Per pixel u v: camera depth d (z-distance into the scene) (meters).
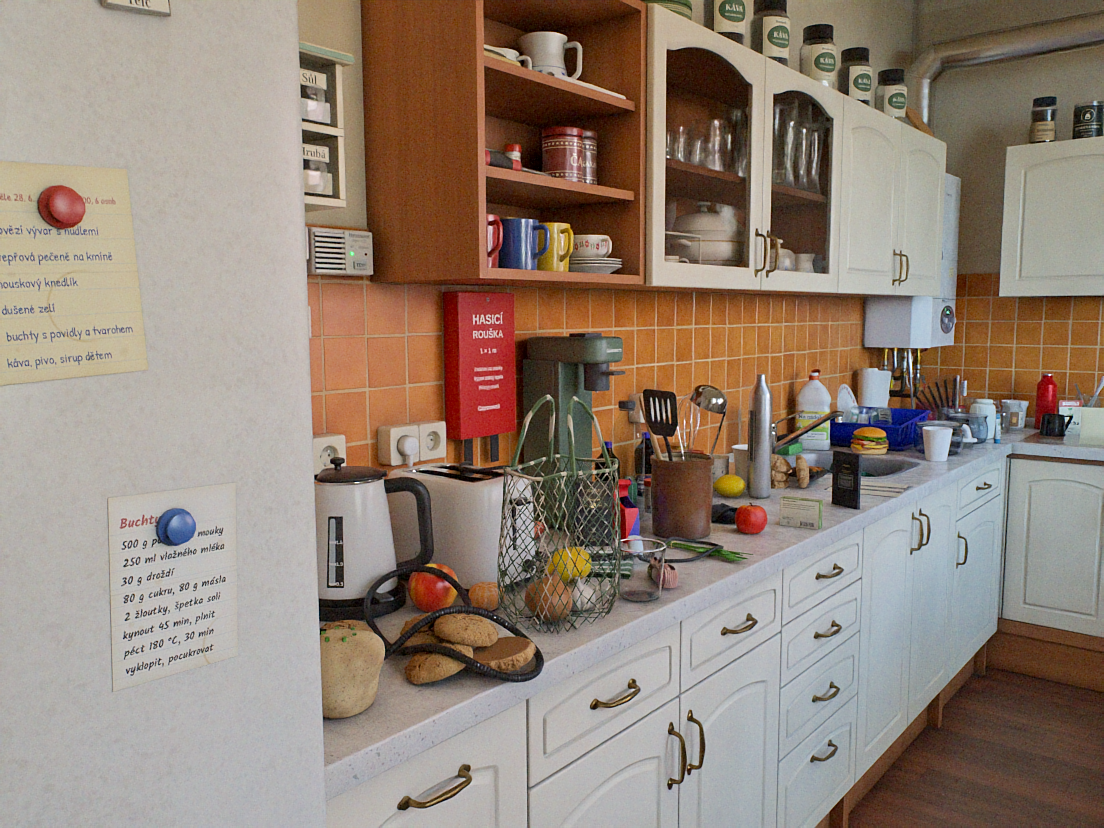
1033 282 3.426
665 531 1.893
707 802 1.660
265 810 0.796
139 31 0.665
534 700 1.242
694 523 1.878
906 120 3.614
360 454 1.703
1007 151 3.441
